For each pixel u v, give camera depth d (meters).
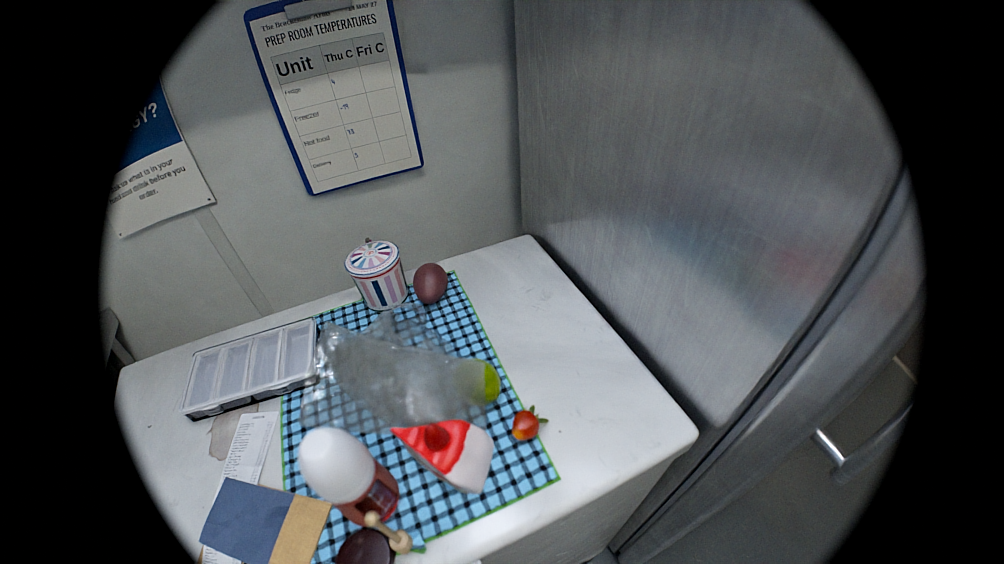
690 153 0.343
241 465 0.422
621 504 0.533
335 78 0.553
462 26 0.600
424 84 0.637
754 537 1.009
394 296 0.591
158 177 0.520
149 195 0.527
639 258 0.474
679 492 0.579
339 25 0.508
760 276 0.313
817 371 0.283
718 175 0.321
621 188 0.462
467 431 0.396
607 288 0.574
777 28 0.222
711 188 0.334
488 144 0.765
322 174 0.638
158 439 0.444
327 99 0.567
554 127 0.564
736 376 0.377
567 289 0.634
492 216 0.885
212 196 0.584
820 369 0.280
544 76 0.539
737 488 0.424
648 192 0.418
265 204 0.645
